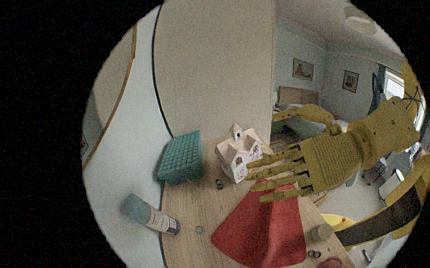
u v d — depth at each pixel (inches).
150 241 2.78
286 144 78.01
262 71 15.27
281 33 41.46
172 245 4.18
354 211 31.16
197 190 9.48
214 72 12.53
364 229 6.14
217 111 17.20
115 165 2.44
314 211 7.93
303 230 6.58
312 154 4.74
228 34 8.51
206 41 8.17
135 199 2.59
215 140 17.53
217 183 10.47
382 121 2.13
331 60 60.21
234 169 9.26
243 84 15.83
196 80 12.12
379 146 2.30
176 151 11.04
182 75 10.42
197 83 12.52
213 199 9.18
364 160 3.21
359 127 3.48
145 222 2.59
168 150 11.18
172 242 4.45
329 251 4.16
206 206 8.46
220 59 11.39
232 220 7.55
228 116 18.73
